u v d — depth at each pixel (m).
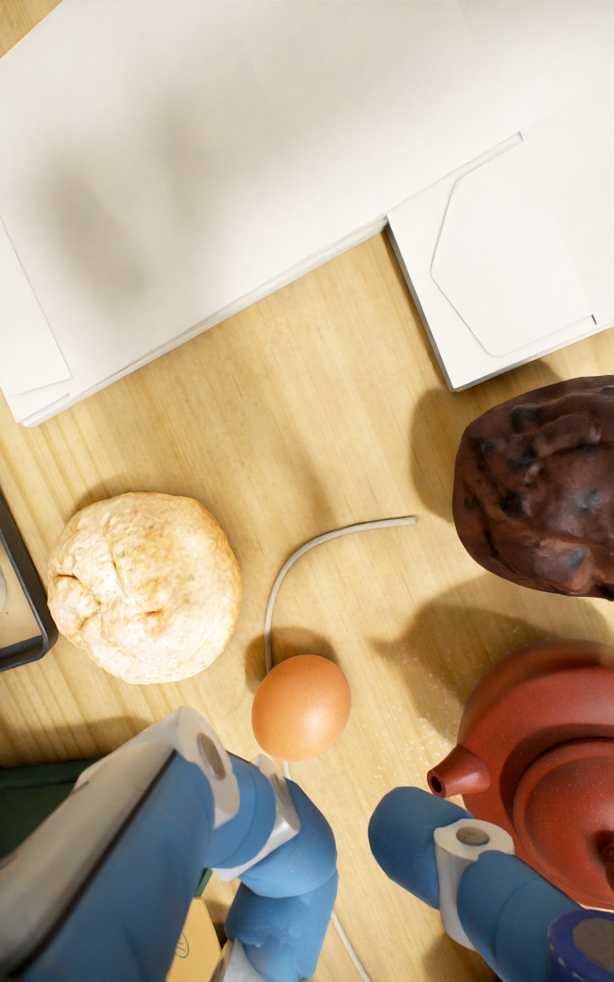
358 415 0.228
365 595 0.242
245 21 0.198
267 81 0.200
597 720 0.162
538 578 0.159
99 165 0.226
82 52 0.219
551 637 0.221
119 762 0.062
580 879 0.154
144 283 0.230
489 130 0.182
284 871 0.096
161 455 0.261
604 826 0.148
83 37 0.218
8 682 0.321
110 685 0.298
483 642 0.230
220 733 0.281
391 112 0.190
